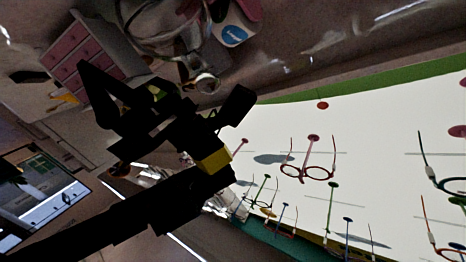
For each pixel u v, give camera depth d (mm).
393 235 521
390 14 235
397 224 483
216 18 237
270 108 448
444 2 206
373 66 222
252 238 1302
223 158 208
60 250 150
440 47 183
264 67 382
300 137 459
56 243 161
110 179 4304
